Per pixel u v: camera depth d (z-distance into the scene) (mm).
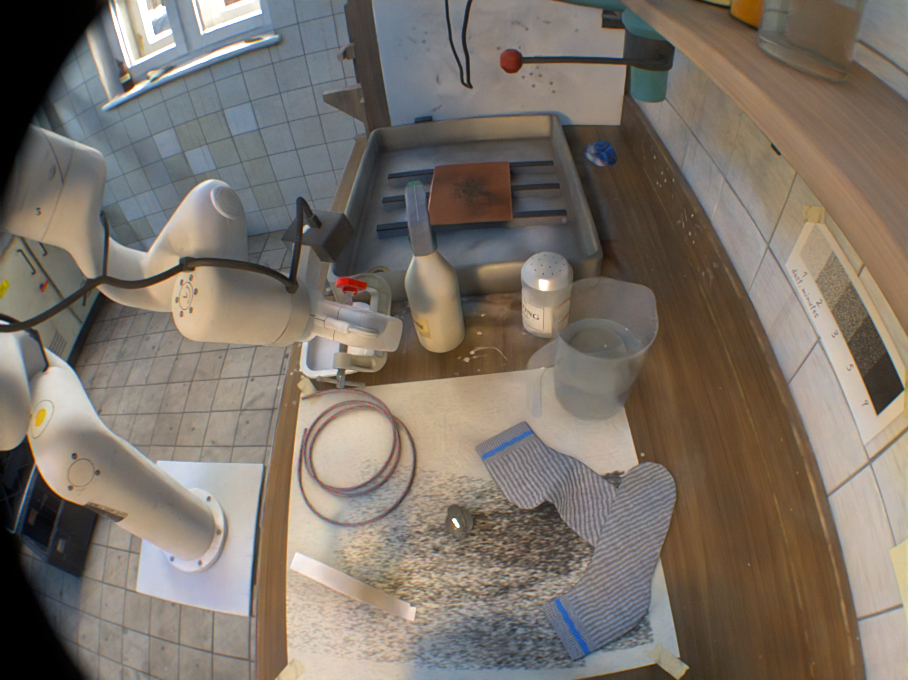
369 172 924
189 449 1544
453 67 930
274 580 484
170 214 2043
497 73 953
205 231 343
